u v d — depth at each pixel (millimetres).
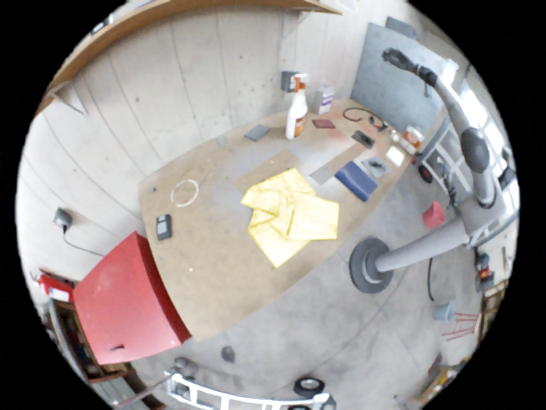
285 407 578
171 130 485
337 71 656
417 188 1656
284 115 726
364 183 523
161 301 384
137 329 301
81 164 262
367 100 819
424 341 679
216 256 414
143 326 313
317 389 565
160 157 539
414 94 473
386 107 726
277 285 381
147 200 497
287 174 538
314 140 632
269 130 649
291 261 410
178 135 523
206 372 776
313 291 1152
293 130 578
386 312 994
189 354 852
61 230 262
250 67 450
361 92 813
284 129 664
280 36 360
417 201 1551
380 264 1018
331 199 497
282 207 461
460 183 1245
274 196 471
